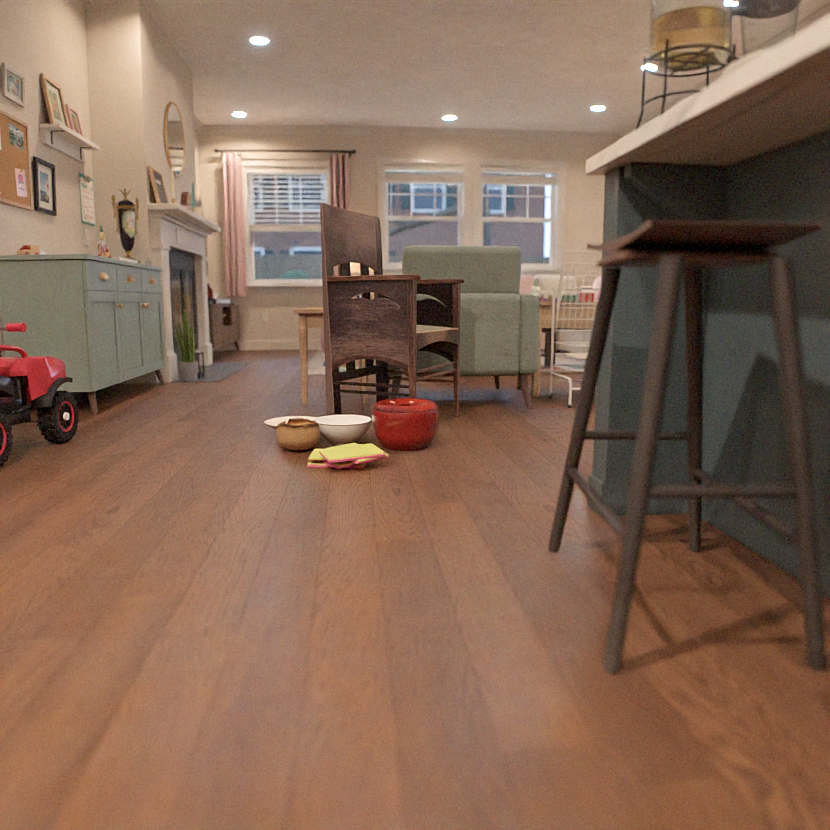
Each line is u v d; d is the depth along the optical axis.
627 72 5.608
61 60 3.781
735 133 1.209
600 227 7.936
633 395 1.631
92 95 4.209
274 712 0.869
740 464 1.479
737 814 0.677
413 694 0.912
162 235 4.487
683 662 0.985
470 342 3.336
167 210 4.416
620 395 1.628
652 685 0.926
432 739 0.815
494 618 1.137
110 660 0.992
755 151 1.348
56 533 1.549
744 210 1.438
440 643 1.053
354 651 1.028
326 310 2.767
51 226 3.694
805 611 0.950
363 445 2.263
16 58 3.246
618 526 1.010
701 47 1.292
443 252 3.257
